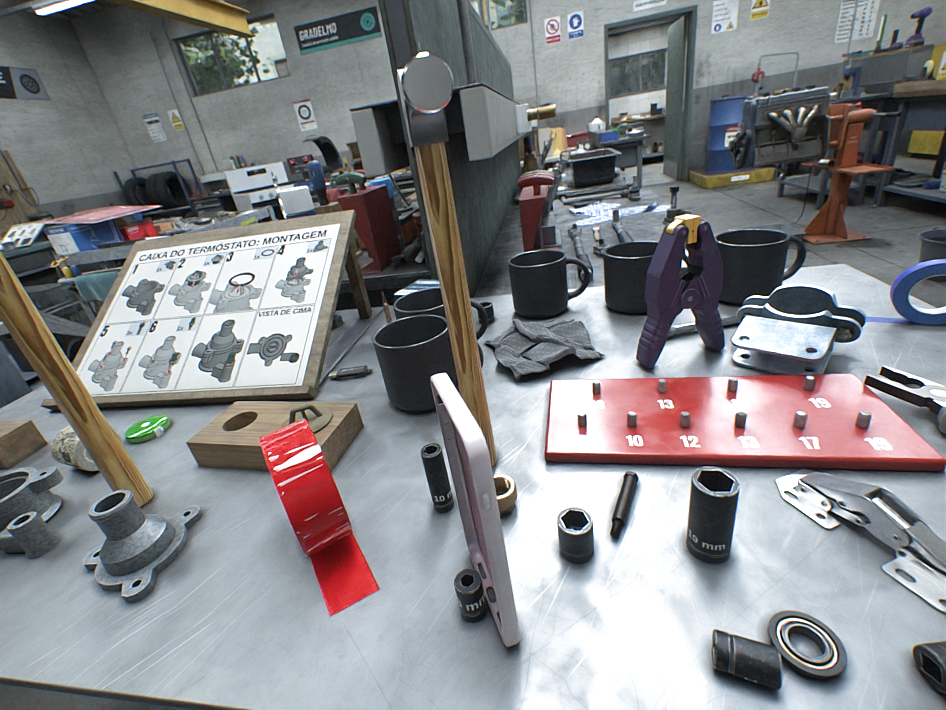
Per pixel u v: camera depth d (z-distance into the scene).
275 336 0.651
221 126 7.218
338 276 0.681
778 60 5.674
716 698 0.231
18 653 0.319
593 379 0.503
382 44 6.318
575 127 6.391
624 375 0.522
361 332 0.769
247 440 0.462
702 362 0.521
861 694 0.223
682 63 6.019
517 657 0.264
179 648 0.303
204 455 0.481
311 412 0.485
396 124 0.871
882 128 3.868
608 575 0.302
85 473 0.516
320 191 1.053
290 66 6.645
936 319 0.510
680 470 0.376
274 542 0.375
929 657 0.221
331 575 0.336
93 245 2.258
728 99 5.403
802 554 0.293
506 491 0.374
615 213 1.325
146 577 0.353
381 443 0.477
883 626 0.249
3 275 0.345
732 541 0.310
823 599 0.266
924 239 2.418
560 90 6.215
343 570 0.339
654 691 0.238
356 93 6.664
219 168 7.545
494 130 0.857
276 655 0.288
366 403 0.558
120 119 7.442
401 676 0.265
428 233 0.860
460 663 0.266
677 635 0.261
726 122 5.518
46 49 6.502
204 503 0.435
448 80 0.239
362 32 6.288
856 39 5.458
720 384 0.456
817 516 0.317
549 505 0.364
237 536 0.388
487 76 1.617
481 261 1.205
